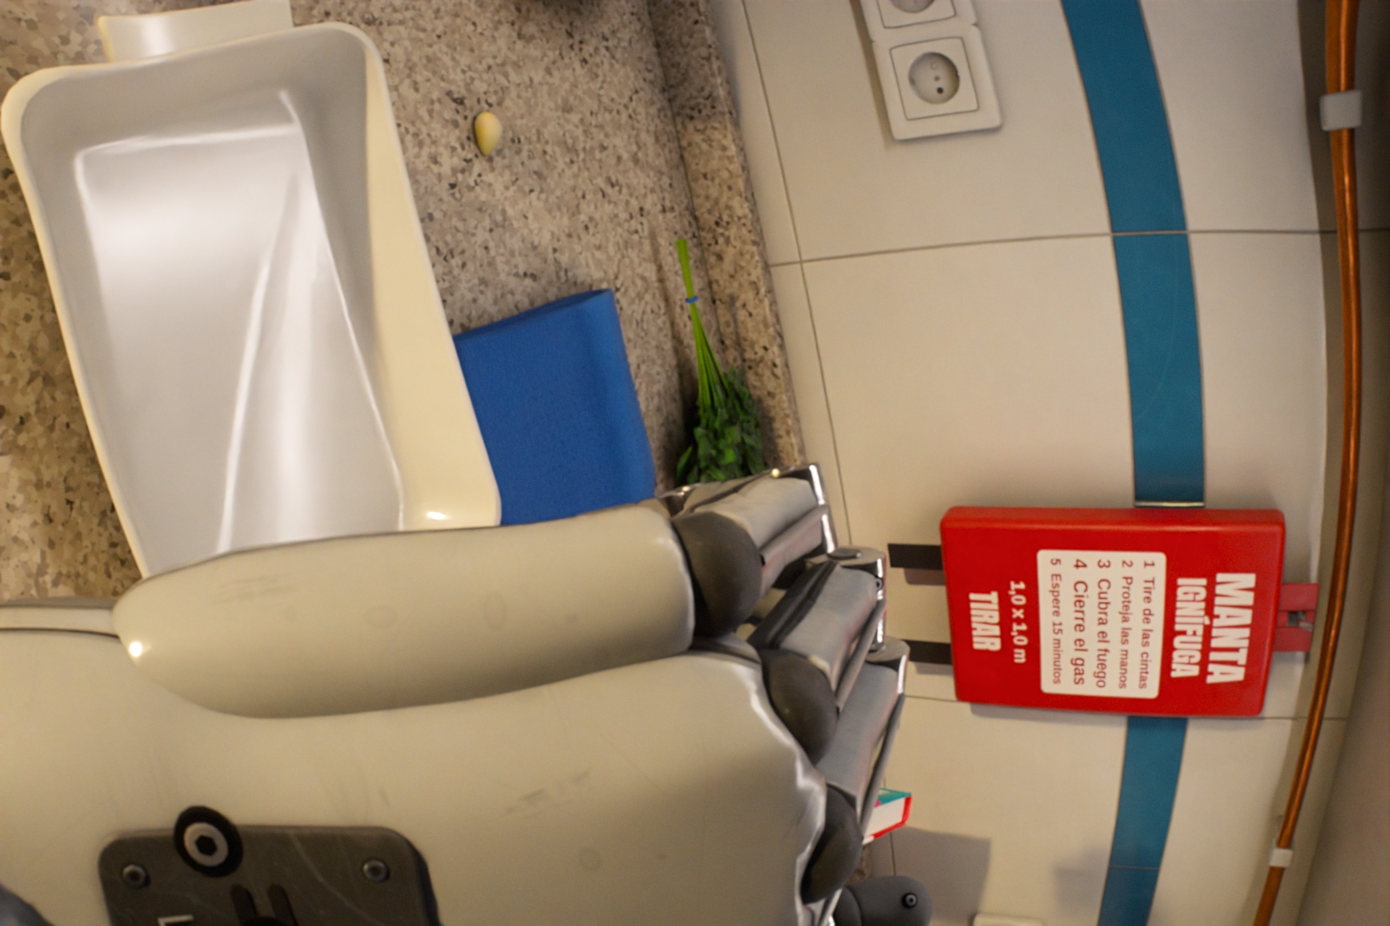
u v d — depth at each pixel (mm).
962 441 661
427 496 464
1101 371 577
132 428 324
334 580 91
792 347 713
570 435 552
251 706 85
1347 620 511
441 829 87
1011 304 598
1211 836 641
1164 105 474
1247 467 533
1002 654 652
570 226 577
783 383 713
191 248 345
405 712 91
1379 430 456
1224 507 554
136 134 307
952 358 640
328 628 88
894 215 621
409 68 455
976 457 659
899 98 573
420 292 415
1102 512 585
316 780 84
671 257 671
